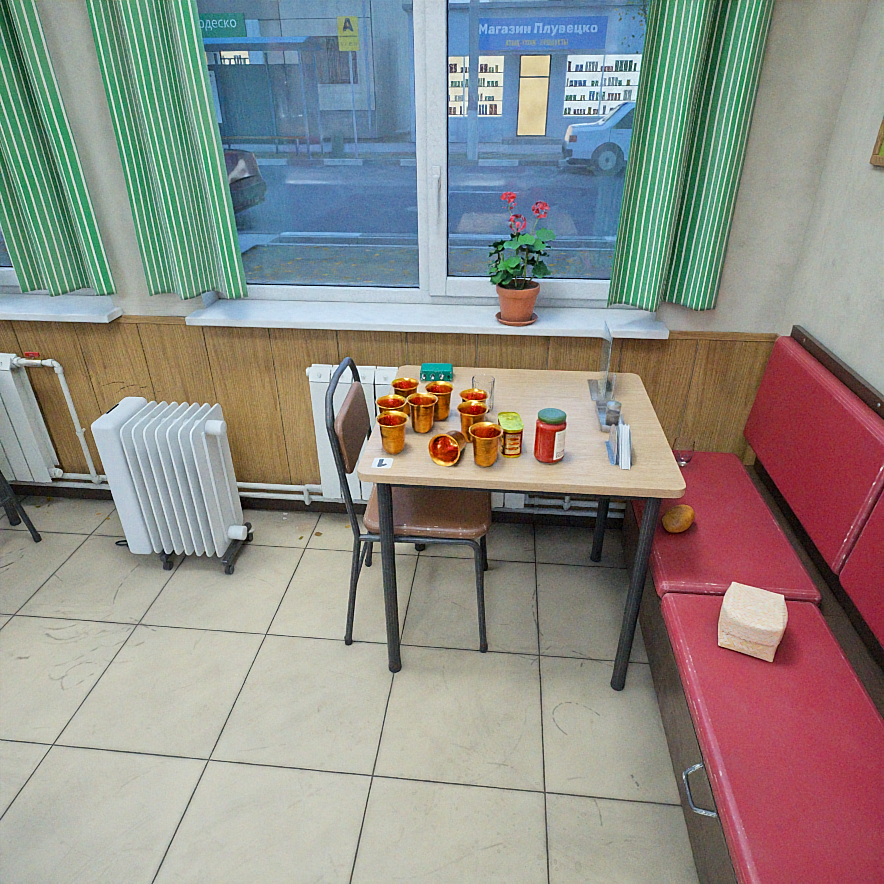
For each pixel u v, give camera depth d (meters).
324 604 2.198
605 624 2.108
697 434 2.318
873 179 1.594
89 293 2.433
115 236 2.182
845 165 1.731
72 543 2.504
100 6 1.767
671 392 2.247
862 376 1.603
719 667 1.361
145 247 2.072
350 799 1.594
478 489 1.581
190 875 1.442
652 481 1.502
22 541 2.517
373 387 2.229
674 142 1.725
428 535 1.805
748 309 2.080
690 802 1.180
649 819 1.546
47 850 1.492
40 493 2.789
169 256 2.100
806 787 1.127
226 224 1.993
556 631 2.082
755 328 2.109
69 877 1.440
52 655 2.007
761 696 1.295
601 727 1.769
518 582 2.290
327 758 1.692
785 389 1.853
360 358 2.308
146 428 2.060
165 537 2.286
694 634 1.443
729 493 1.942
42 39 1.797
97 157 2.056
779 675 1.341
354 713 1.814
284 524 2.604
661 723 1.779
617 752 1.702
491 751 1.707
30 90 1.928
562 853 1.479
